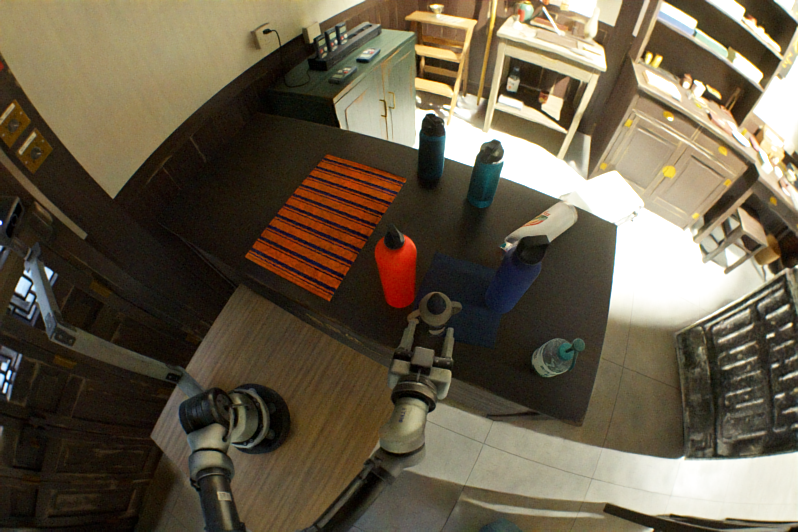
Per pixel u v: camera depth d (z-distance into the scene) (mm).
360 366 712
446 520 1067
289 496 566
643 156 1493
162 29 556
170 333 1084
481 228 799
